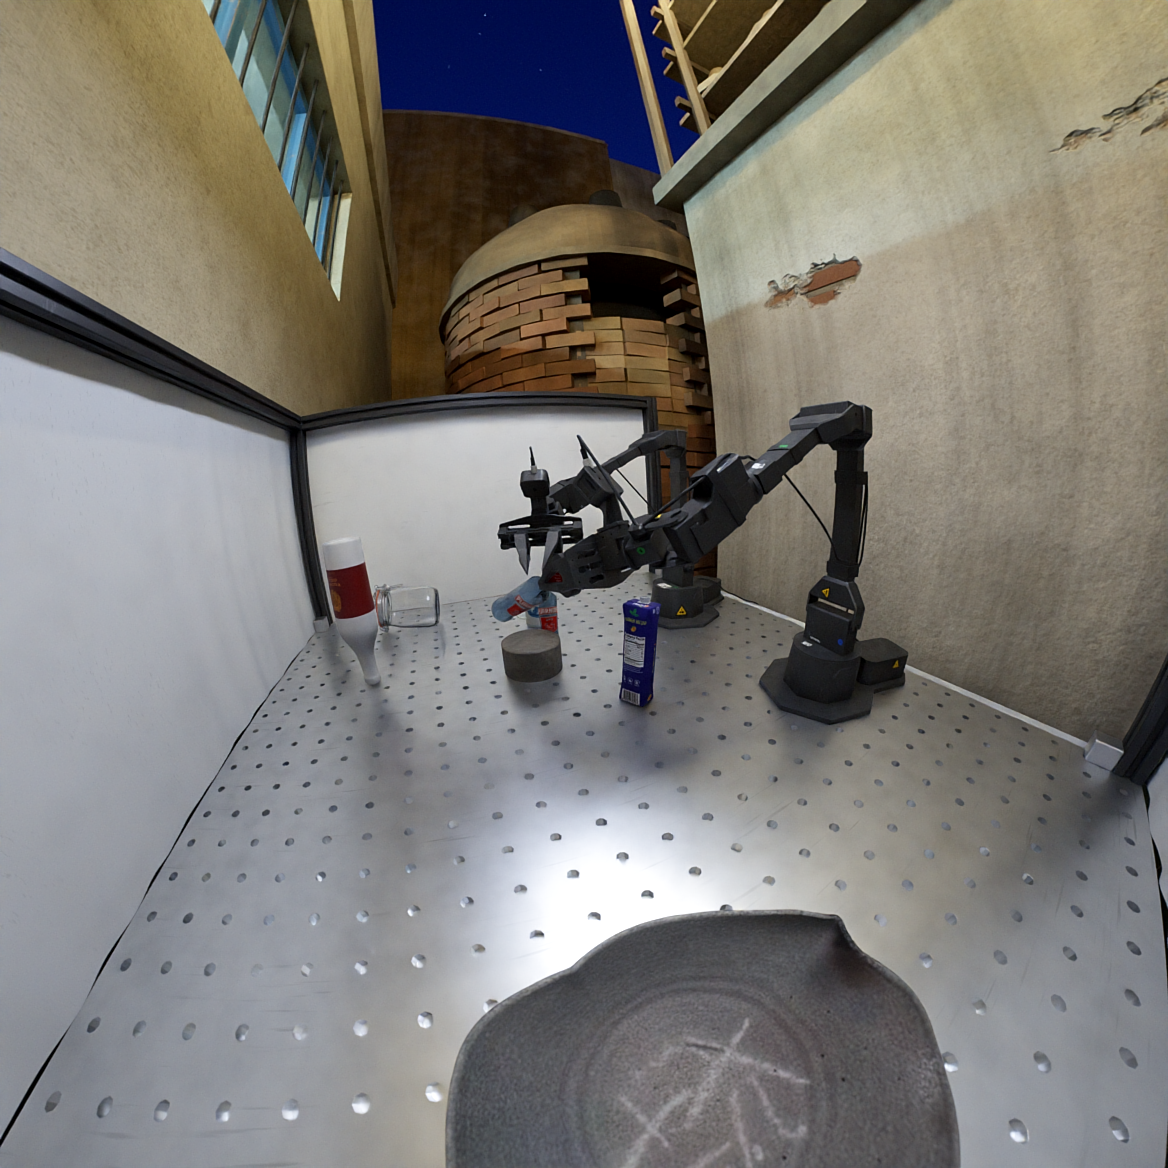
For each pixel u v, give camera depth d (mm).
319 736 456
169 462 308
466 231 3071
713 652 688
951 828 194
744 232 652
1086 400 168
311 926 176
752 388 846
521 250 1339
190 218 222
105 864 108
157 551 289
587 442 1148
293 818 293
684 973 150
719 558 1132
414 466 974
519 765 426
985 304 254
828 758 357
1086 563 209
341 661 718
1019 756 223
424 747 457
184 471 345
